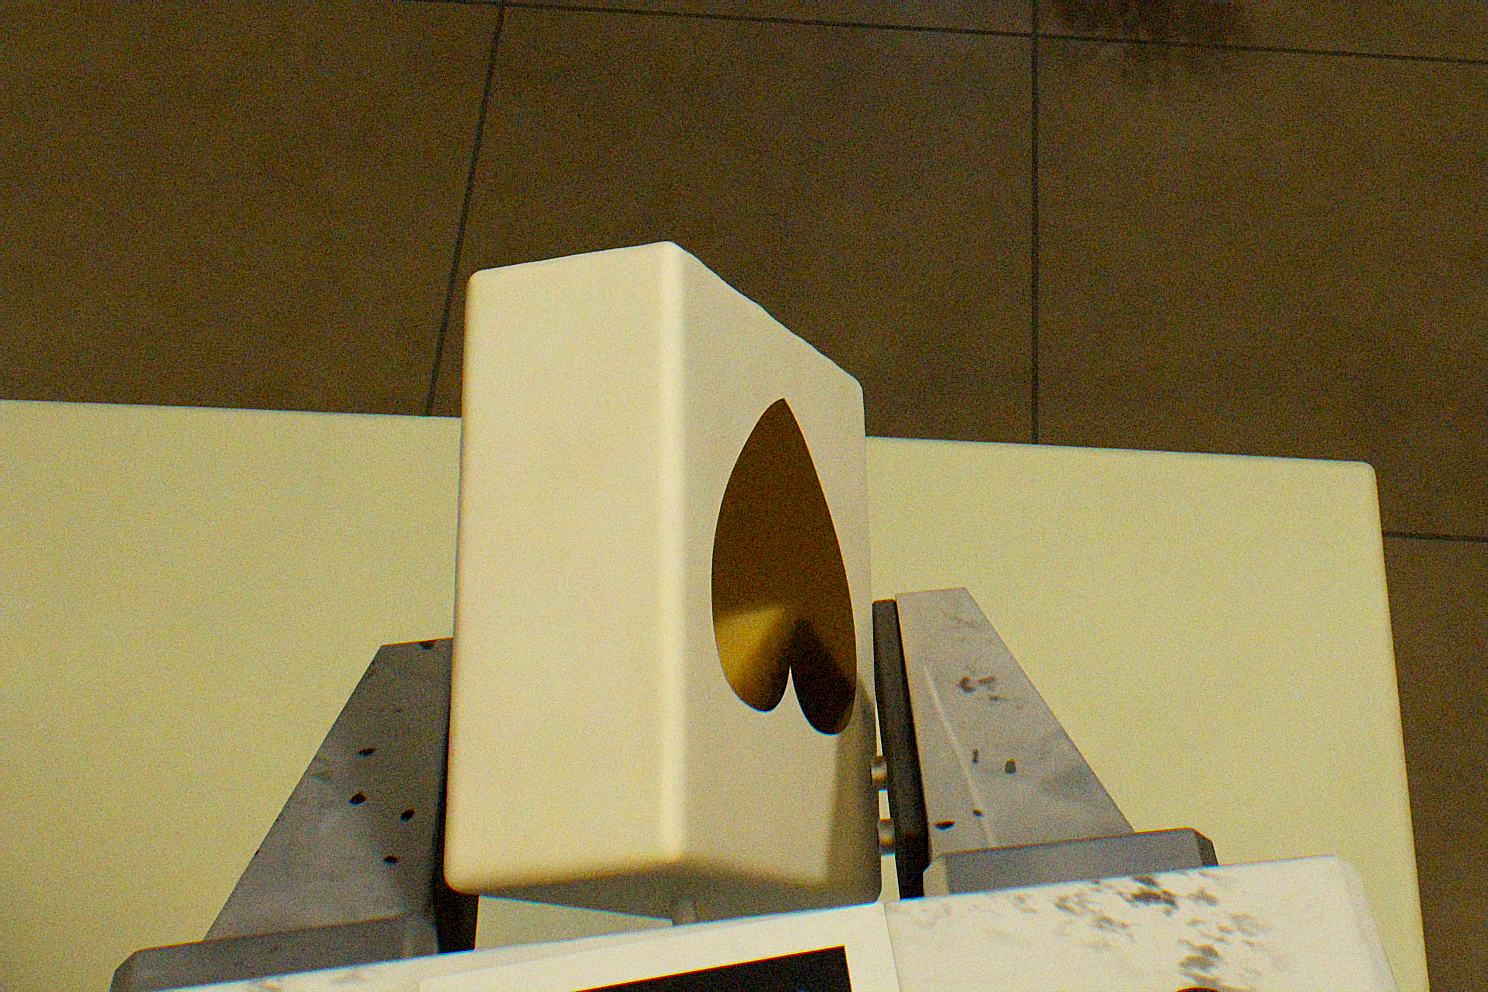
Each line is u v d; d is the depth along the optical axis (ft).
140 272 4.480
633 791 0.551
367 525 1.553
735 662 0.593
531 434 0.592
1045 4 5.049
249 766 1.453
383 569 1.536
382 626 1.512
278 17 4.869
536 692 0.566
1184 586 1.571
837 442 0.695
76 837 1.421
